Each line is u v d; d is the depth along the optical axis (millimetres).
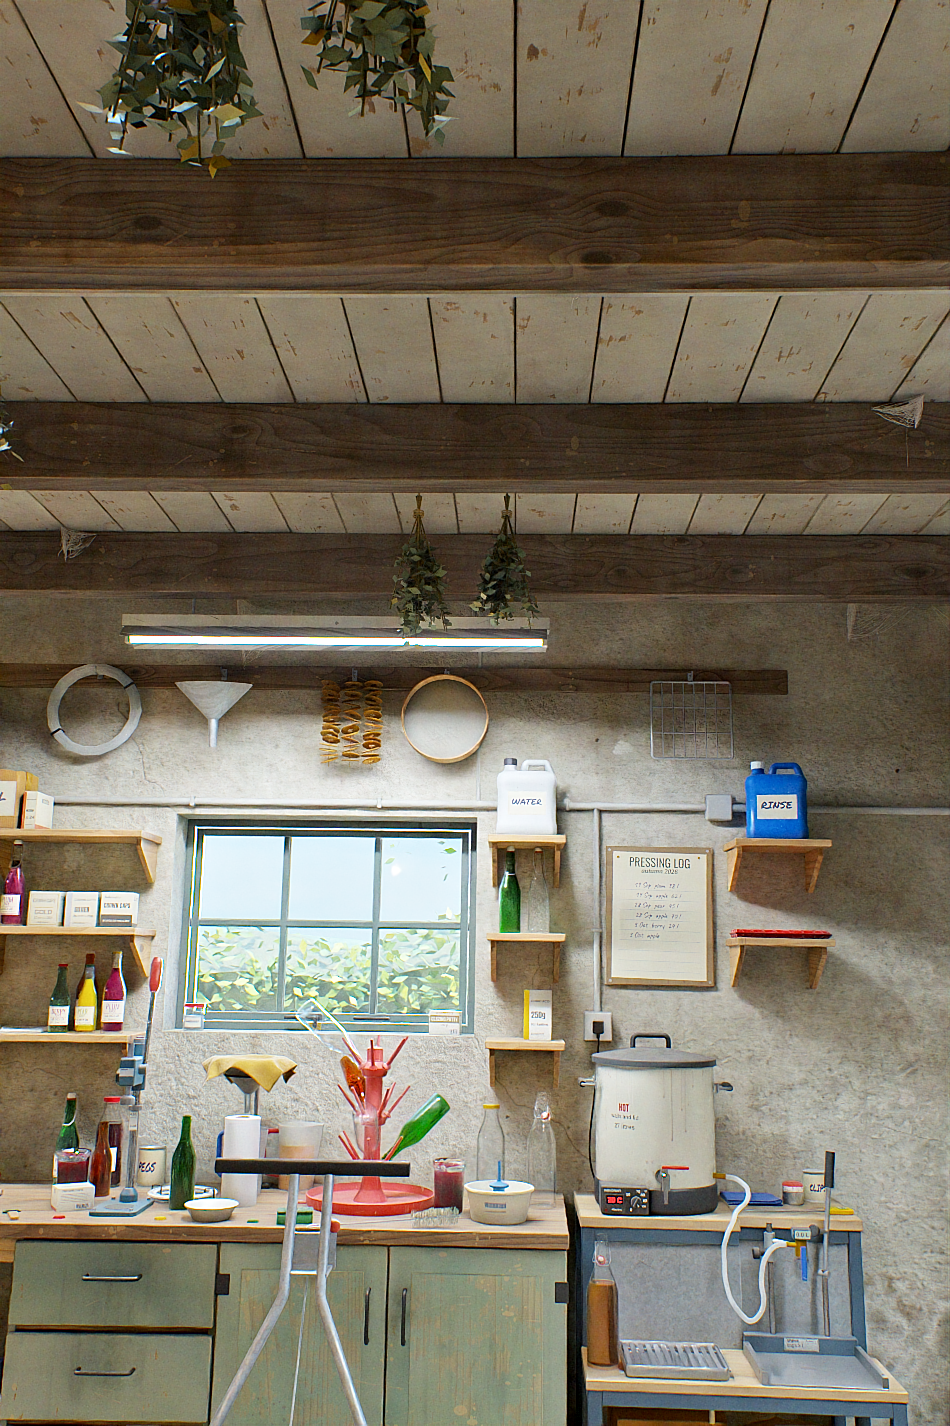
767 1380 3223
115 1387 3320
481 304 2408
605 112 1868
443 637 3620
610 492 2845
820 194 1938
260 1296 3346
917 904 4108
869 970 4074
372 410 2828
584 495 3373
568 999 4089
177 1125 4057
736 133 1913
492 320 2466
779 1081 4018
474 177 1964
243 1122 3648
